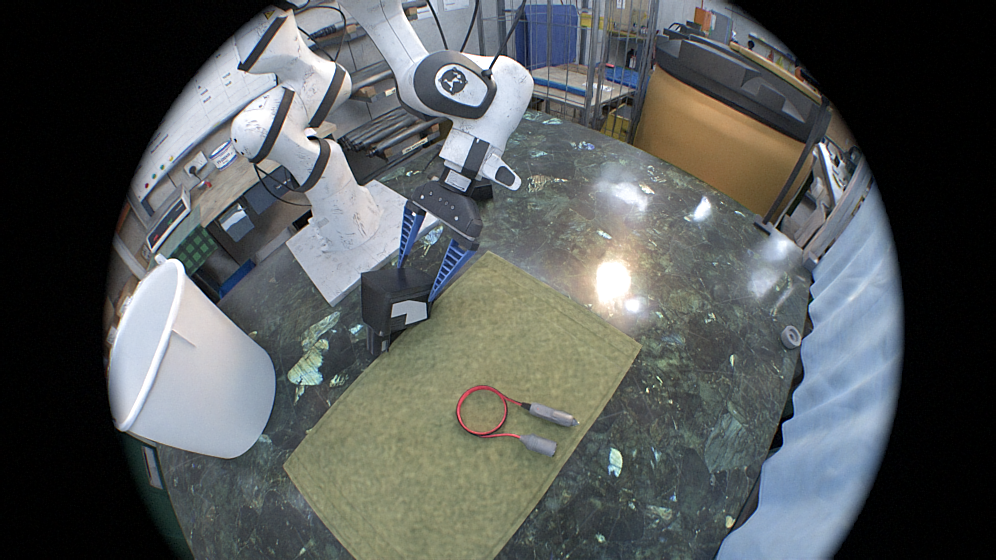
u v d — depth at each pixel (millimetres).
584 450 434
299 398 492
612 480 409
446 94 310
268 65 270
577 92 1115
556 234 650
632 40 2143
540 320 542
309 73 336
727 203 706
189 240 682
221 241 1219
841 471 200
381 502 403
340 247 635
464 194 435
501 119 368
